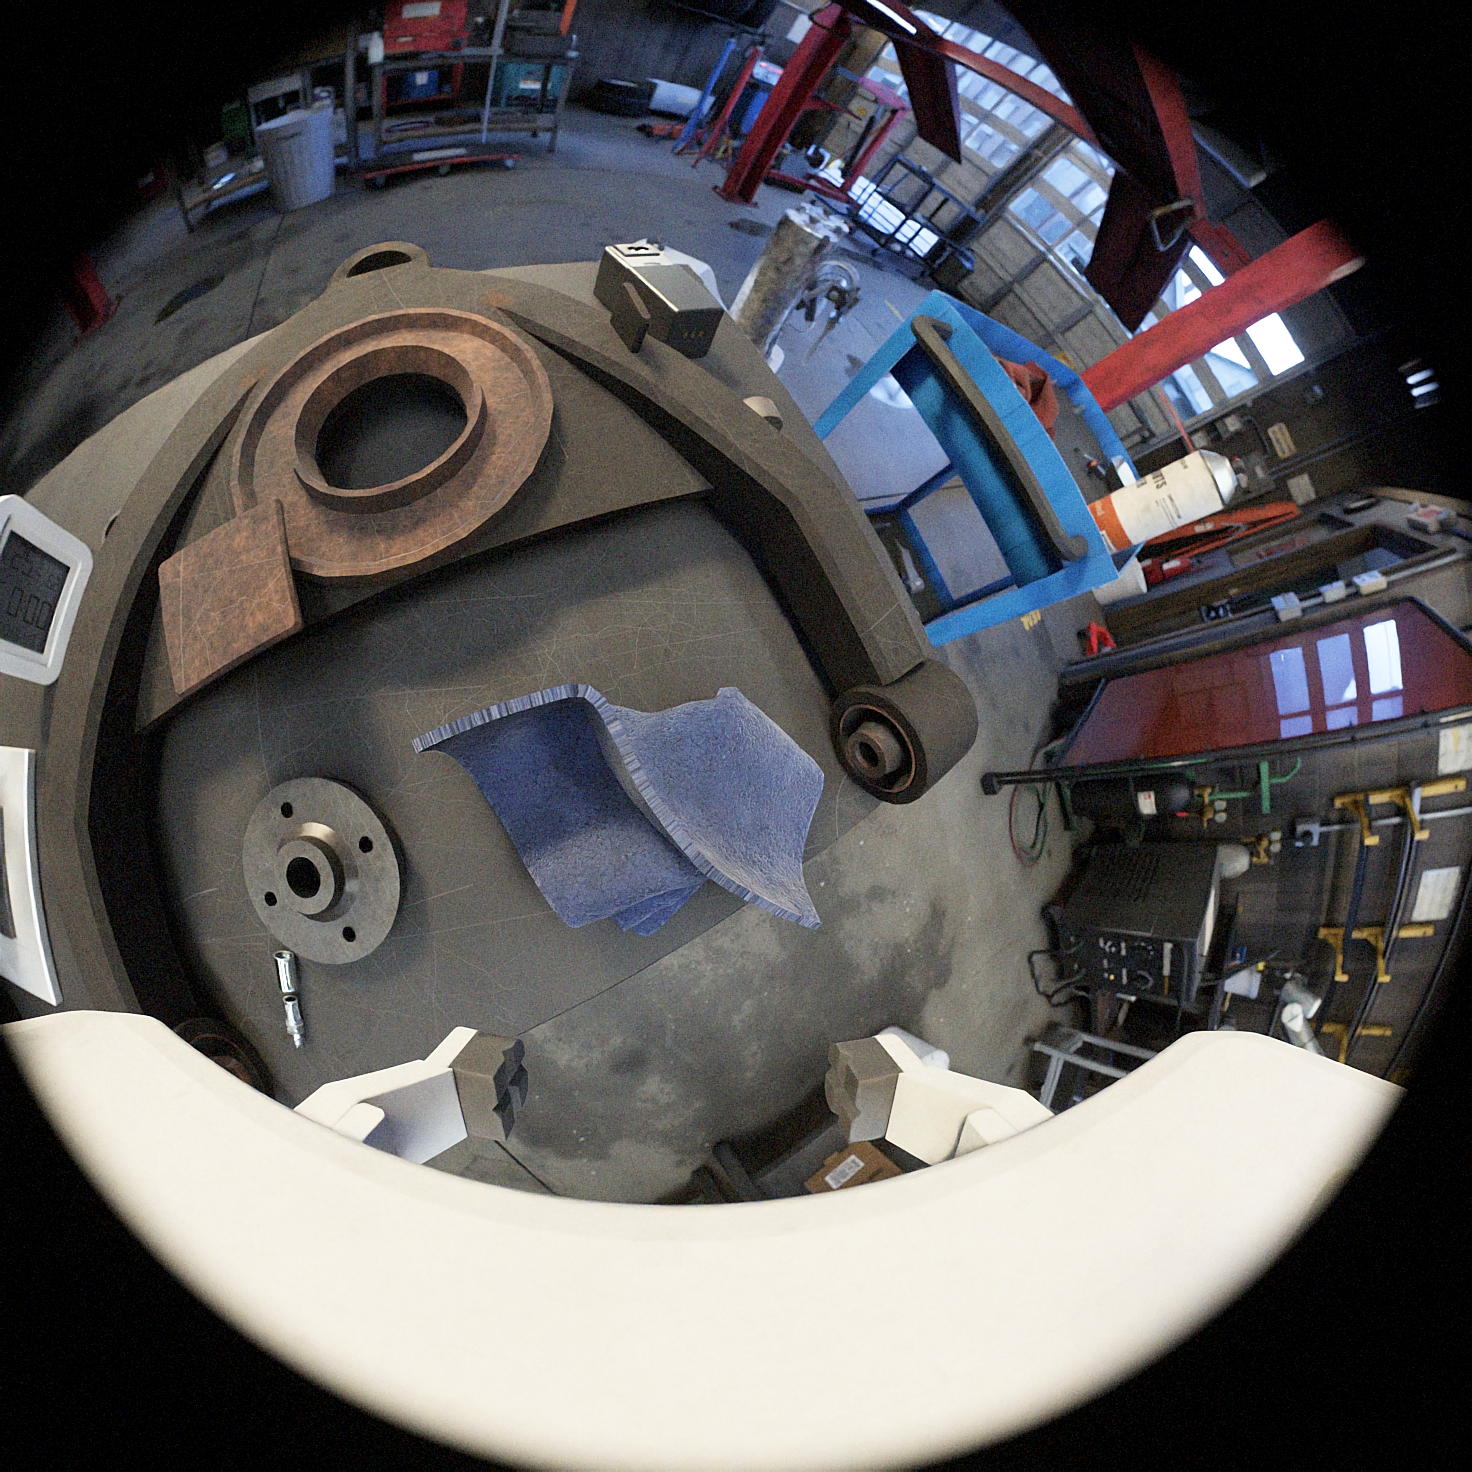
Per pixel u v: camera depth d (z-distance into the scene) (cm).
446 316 13.1
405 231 93.4
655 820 13.2
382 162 74.8
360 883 12.2
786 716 21.5
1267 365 104.9
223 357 11.0
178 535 8.5
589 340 15.8
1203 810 108.9
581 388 16.7
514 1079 6.4
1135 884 125.8
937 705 17.5
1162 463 246.3
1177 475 25.4
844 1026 109.6
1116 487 57.8
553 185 129.2
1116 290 105.7
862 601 17.8
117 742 6.6
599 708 12.3
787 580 20.2
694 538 21.3
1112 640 239.9
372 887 12.4
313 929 11.0
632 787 13.1
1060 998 158.2
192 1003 7.1
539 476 15.9
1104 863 150.3
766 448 17.4
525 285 15.5
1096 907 131.7
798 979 107.0
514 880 15.6
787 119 120.9
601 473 17.0
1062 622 202.3
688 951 97.8
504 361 14.9
